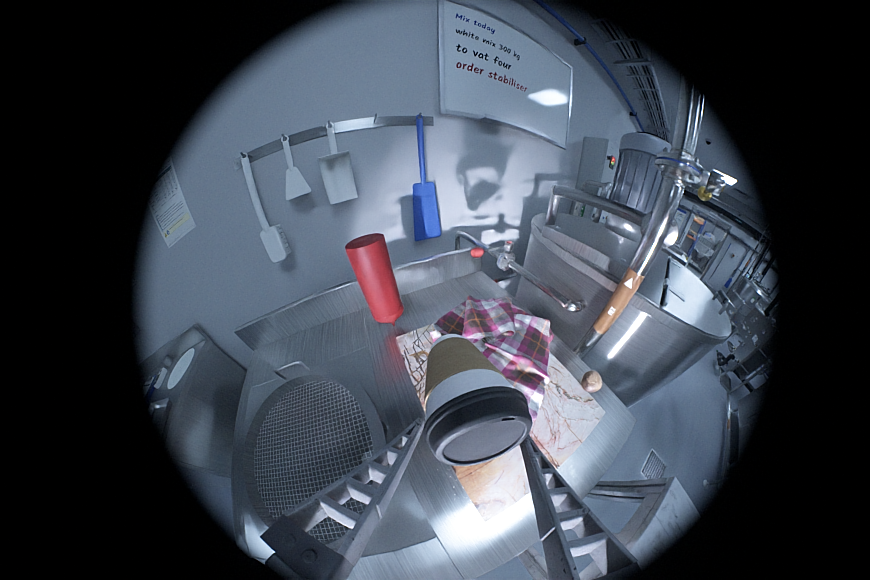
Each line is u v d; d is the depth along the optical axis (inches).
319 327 16.97
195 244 7.82
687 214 75.05
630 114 24.66
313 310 15.93
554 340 15.49
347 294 17.25
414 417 10.69
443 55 9.72
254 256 15.65
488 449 3.17
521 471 7.58
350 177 16.71
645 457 21.08
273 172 11.57
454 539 4.58
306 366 11.84
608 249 12.61
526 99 18.05
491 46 9.45
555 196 18.24
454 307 19.37
